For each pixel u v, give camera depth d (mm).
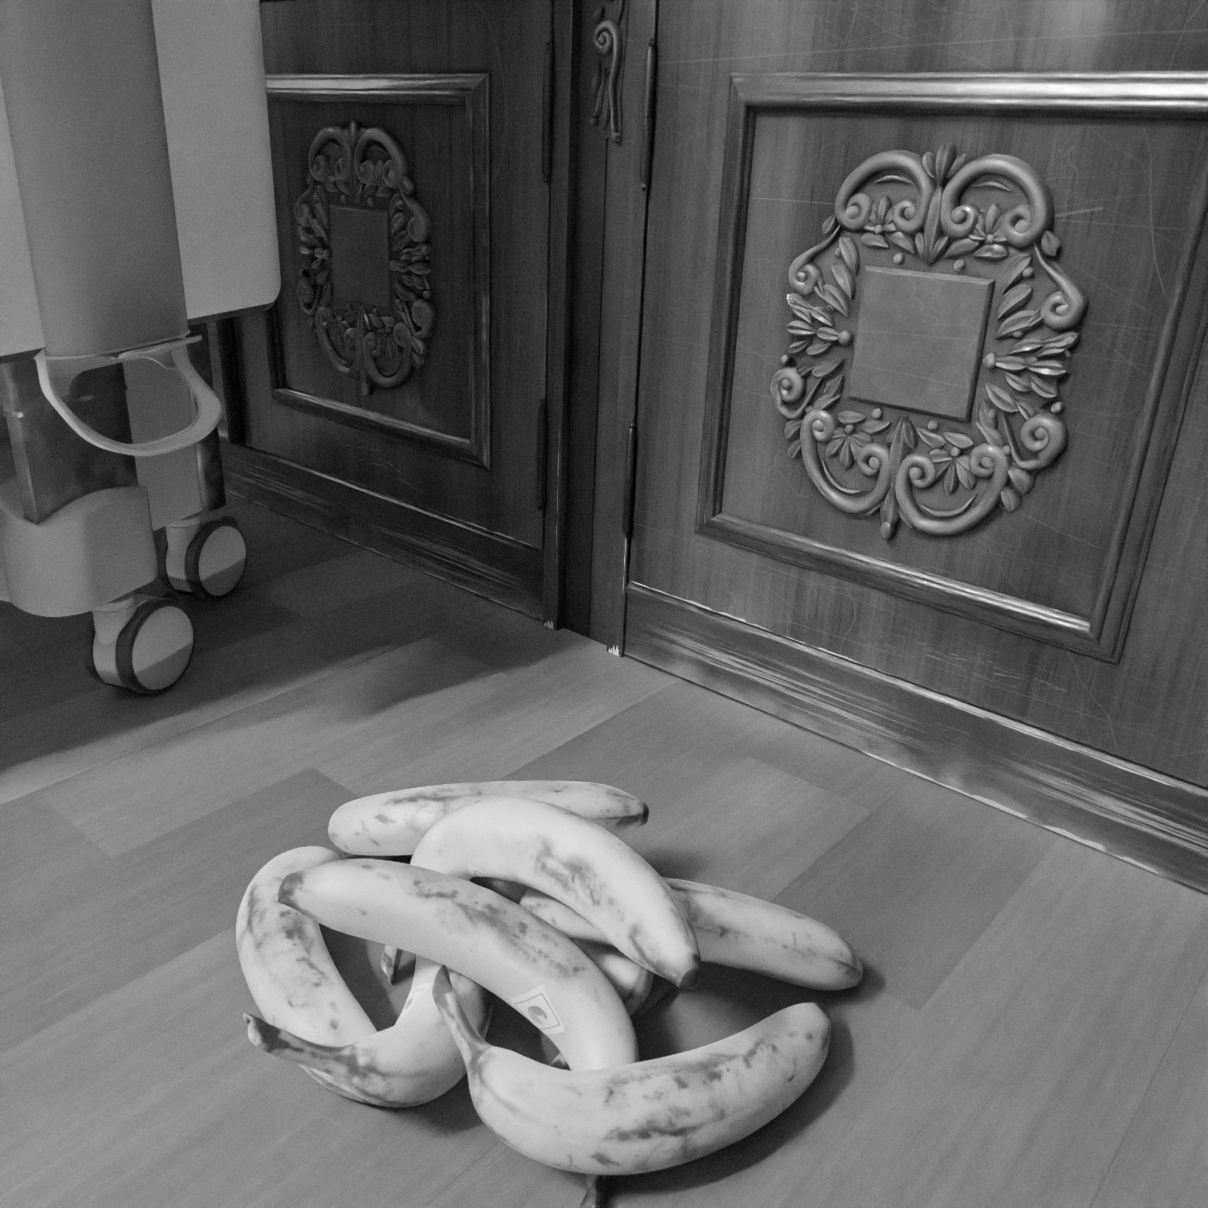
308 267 1014
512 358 879
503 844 503
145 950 559
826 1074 502
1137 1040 529
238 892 604
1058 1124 481
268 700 806
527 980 477
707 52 687
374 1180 442
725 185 701
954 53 590
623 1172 424
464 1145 459
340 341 1013
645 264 767
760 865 645
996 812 707
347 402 1042
